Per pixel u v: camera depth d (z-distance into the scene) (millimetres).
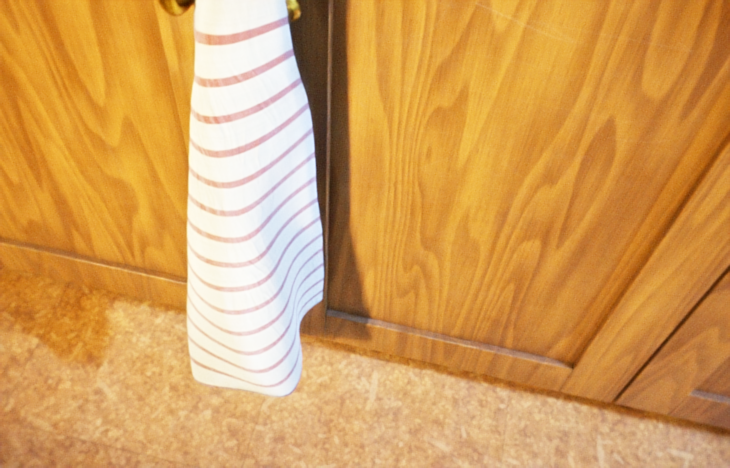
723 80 462
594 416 937
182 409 910
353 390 938
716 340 686
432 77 511
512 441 912
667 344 710
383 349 849
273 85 456
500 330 772
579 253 637
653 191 555
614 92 488
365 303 787
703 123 493
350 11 480
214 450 884
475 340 801
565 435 921
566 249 636
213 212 521
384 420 918
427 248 679
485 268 686
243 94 450
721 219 553
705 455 917
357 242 696
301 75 525
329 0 467
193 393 923
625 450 914
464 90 514
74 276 867
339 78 530
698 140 506
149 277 828
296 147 515
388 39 492
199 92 455
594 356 758
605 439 921
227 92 447
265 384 665
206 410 911
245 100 454
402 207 637
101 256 828
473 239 653
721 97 473
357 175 615
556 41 465
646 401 814
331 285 771
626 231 600
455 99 523
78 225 783
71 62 578
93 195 728
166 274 827
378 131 567
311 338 976
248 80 443
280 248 577
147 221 746
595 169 550
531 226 621
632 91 484
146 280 835
